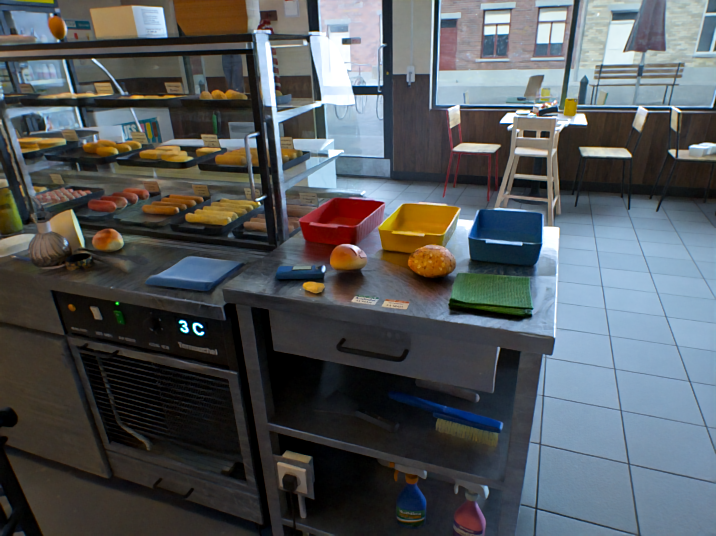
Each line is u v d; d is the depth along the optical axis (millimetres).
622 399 2057
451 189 5130
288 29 5287
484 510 1400
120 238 1427
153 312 1222
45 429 1609
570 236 3795
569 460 1765
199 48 1154
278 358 1383
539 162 4556
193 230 1550
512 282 1027
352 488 1483
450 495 1450
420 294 1016
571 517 1554
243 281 1098
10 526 1028
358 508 1418
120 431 1616
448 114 4509
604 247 3573
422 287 1045
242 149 1590
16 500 1058
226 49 1165
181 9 1278
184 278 1218
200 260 1326
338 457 1597
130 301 1202
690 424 1913
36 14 4545
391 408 1282
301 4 5132
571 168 4885
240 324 1132
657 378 2177
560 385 2152
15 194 1602
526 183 5090
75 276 1272
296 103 1378
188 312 1146
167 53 1224
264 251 1394
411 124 5253
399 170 5512
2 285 1388
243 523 1568
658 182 4674
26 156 1687
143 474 1544
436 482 1495
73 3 5288
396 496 1452
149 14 1353
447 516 1386
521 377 932
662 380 2164
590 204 4523
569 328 2578
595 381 2171
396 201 4788
